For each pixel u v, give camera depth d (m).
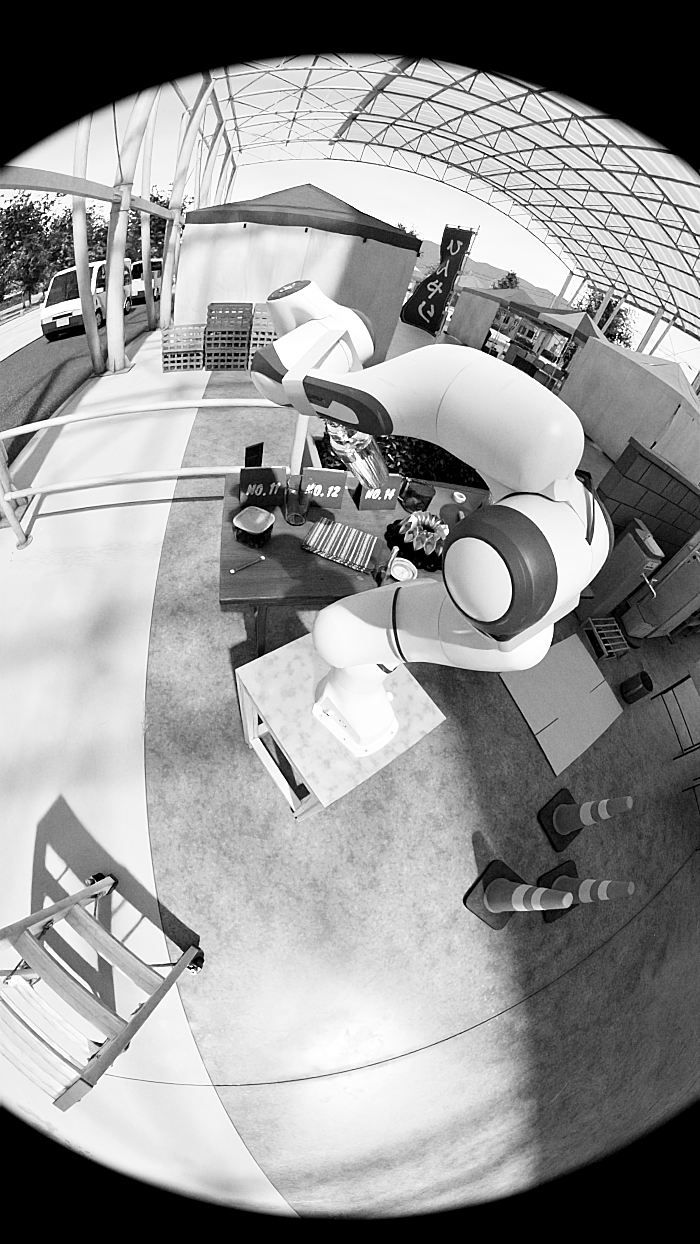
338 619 0.519
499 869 1.282
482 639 0.353
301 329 0.347
